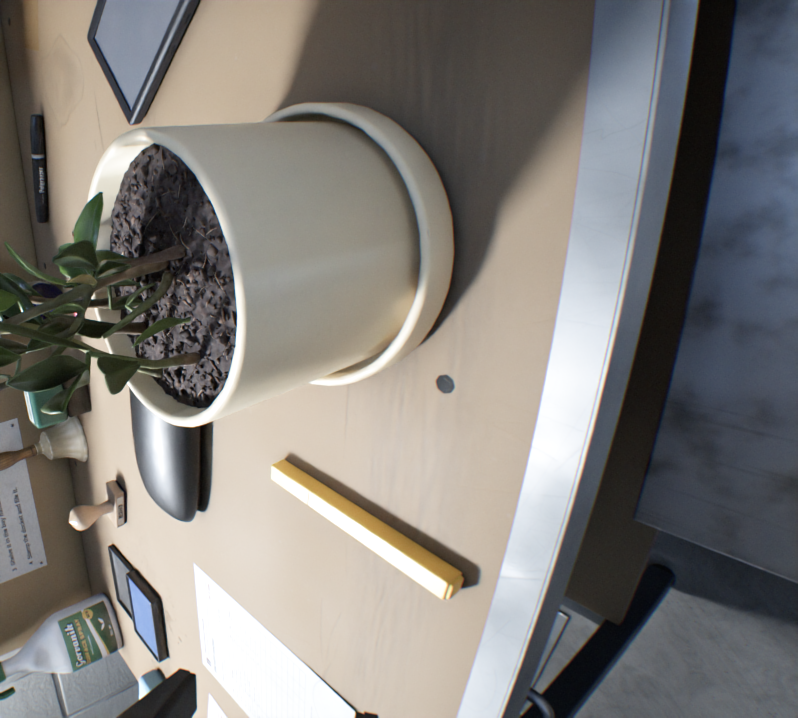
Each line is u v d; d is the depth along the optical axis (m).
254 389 0.190
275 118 0.244
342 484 0.299
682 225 0.530
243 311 0.165
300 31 0.243
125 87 0.387
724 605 0.690
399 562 0.254
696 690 0.739
